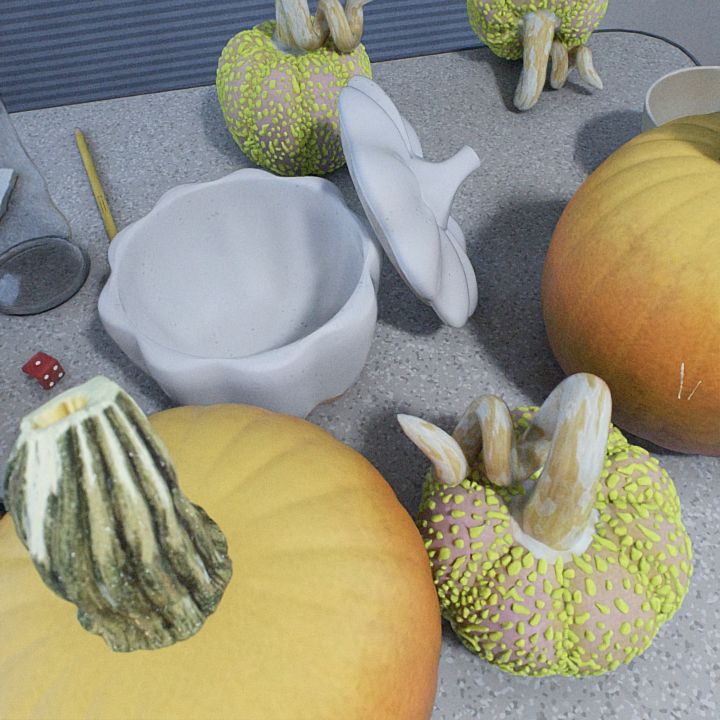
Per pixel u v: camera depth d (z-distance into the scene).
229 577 0.191
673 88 0.466
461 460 0.250
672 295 0.278
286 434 0.232
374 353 0.418
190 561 0.171
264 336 0.420
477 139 0.536
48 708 0.176
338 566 0.201
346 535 0.209
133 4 0.842
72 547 0.144
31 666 0.182
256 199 0.400
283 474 0.214
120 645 0.180
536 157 0.521
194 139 0.550
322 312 0.427
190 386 0.318
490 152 0.526
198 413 0.242
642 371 0.297
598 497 0.267
